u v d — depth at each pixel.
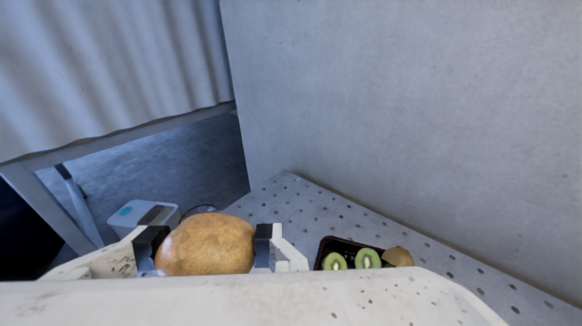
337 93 0.528
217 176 1.983
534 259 0.406
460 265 0.432
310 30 0.503
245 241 0.102
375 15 0.404
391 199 0.559
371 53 0.438
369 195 0.601
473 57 0.341
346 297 0.060
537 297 0.377
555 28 0.278
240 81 0.758
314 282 0.065
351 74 0.484
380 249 0.425
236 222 0.110
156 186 1.858
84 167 2.138
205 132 2.890
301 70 0.568
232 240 0.099
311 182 0.681
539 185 0.356
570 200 0.339
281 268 0.080
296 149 0.720
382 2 0.388
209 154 2.352
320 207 0.582
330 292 0.061
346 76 0.494
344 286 0.064
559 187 0.341
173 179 1.947
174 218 1.309
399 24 0.386
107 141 0.773
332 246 0.455
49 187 1.855
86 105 0.666
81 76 0.641
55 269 0.077
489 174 0.395
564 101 0.299
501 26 0.308
